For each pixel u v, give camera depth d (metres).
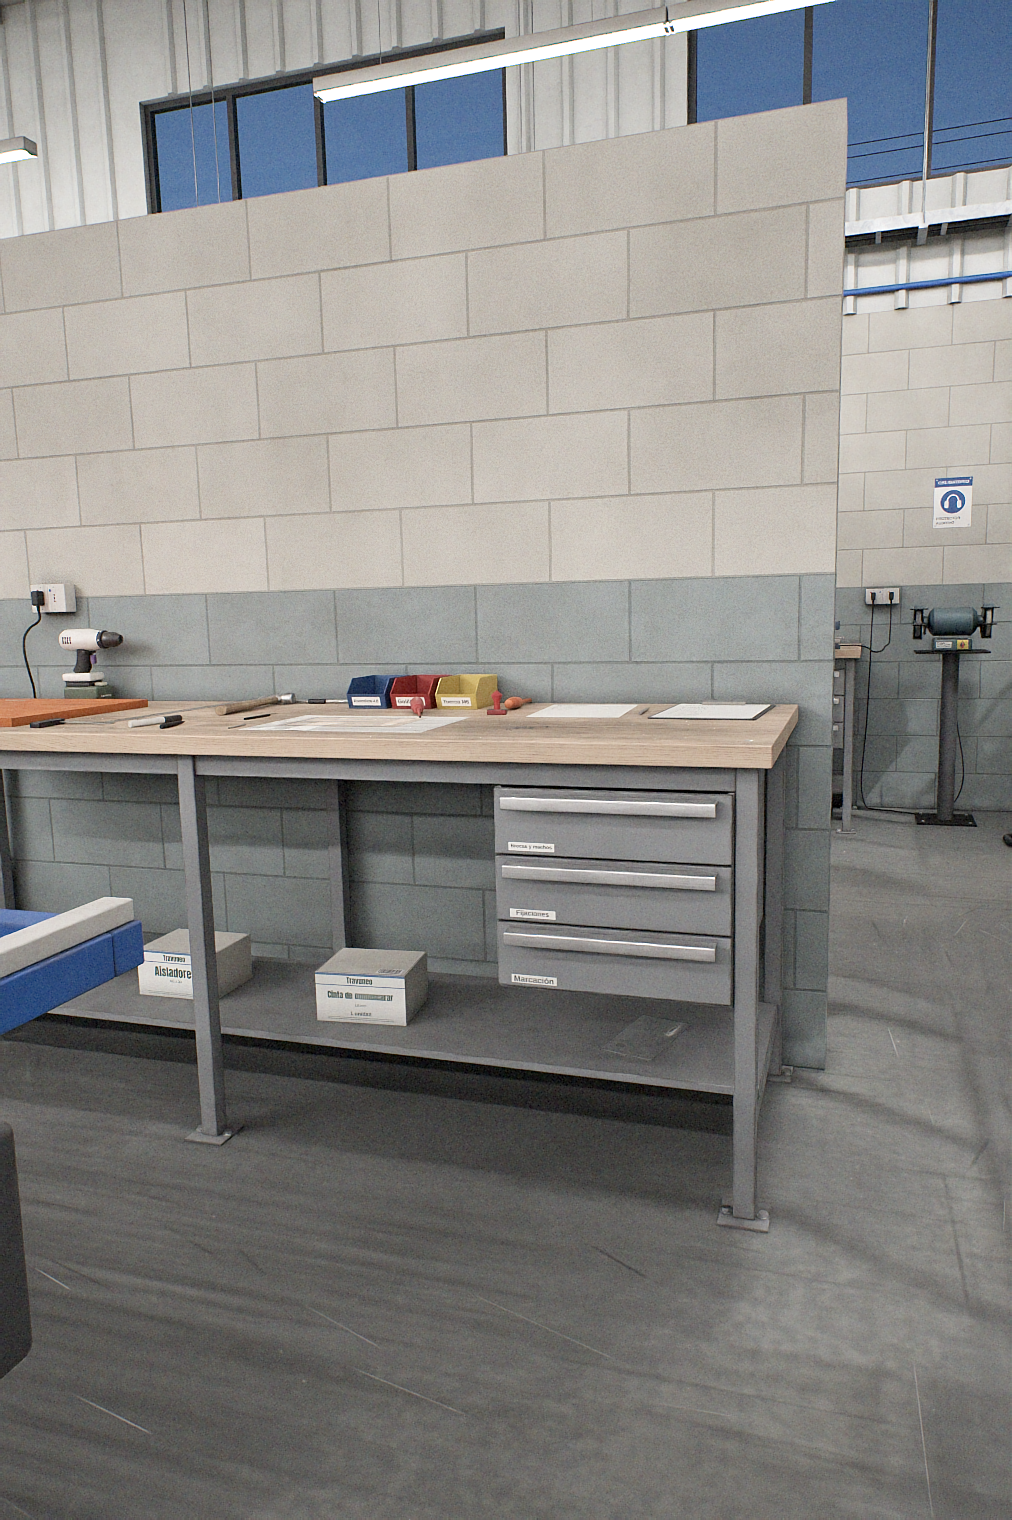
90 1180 2.198
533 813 1.996
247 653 2.966
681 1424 1.508
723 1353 1.647
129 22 6.625
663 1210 2.036
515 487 2.653
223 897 3.111
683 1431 1.496
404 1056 2.763
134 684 3.100
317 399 2.787
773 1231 1.961
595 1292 1.799
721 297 2.435
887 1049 2.736
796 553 2.465
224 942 2.747
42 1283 1.864
